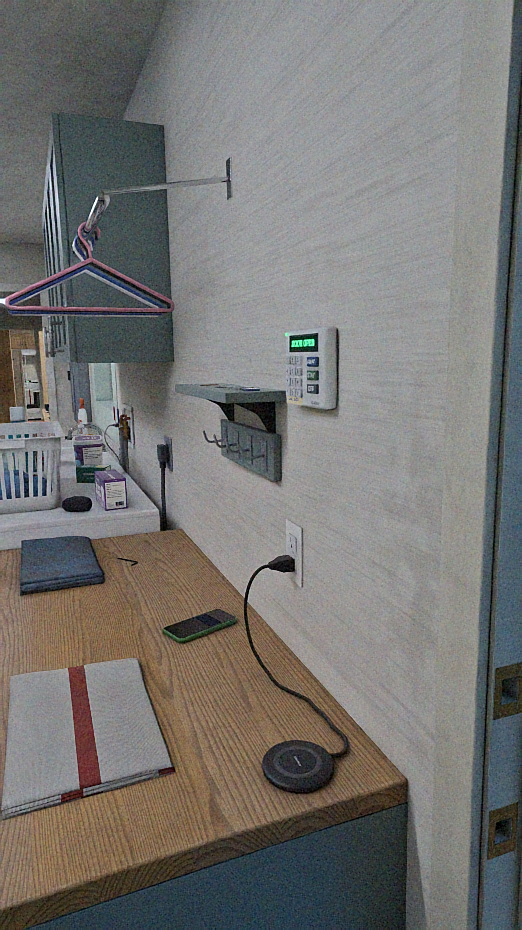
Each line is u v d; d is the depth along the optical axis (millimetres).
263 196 1134
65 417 5348
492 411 595
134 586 1513
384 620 841
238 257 1289
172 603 1404
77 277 1797
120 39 1859
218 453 1547
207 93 1401
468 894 689
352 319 859
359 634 912
